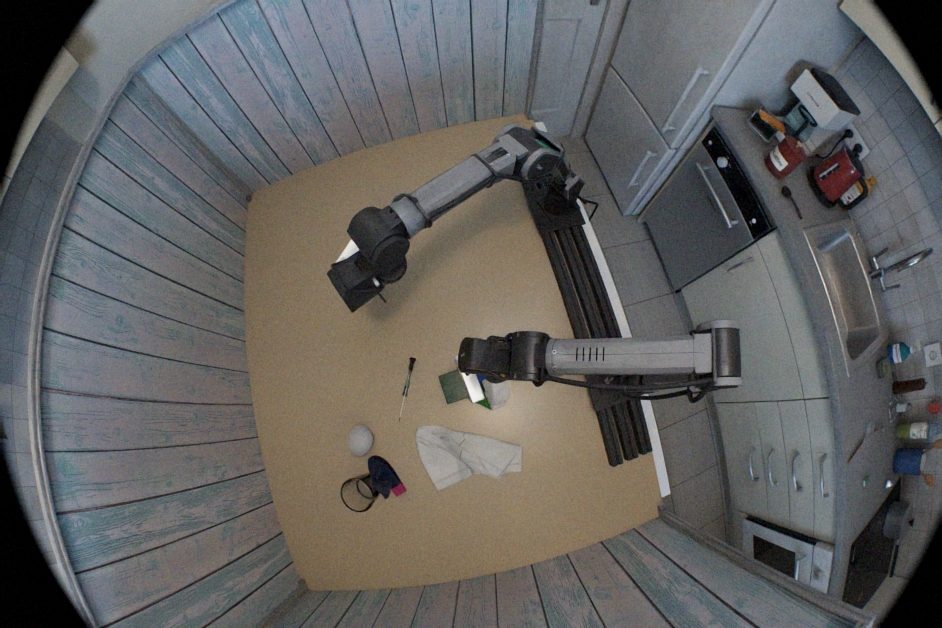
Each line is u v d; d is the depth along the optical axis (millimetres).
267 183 928
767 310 911
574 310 799
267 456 735
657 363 369
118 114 315
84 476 202
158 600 225
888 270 569
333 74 648
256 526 595
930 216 333
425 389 782
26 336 292
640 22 894
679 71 851
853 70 431
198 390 567
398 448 748
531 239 871
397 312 827
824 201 725
